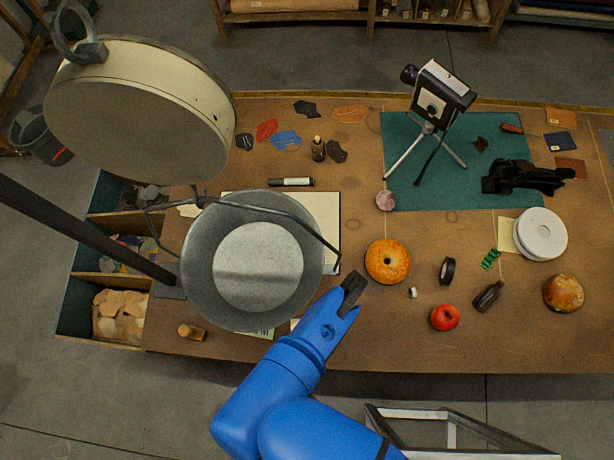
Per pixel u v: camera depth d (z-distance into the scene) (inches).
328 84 87.99
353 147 41.19
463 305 33.84
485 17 83.55
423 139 40.99
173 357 66.12
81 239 22.21
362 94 44.00
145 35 101.21
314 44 93.79
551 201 37.14
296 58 92.18
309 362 16.35
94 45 7.75
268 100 44.64
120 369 65.71
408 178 39.24
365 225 37.60
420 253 36.09
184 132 9.74
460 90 28.50
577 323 32.20
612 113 40.98
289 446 10.97
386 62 89.73
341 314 18.31
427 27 94.09
